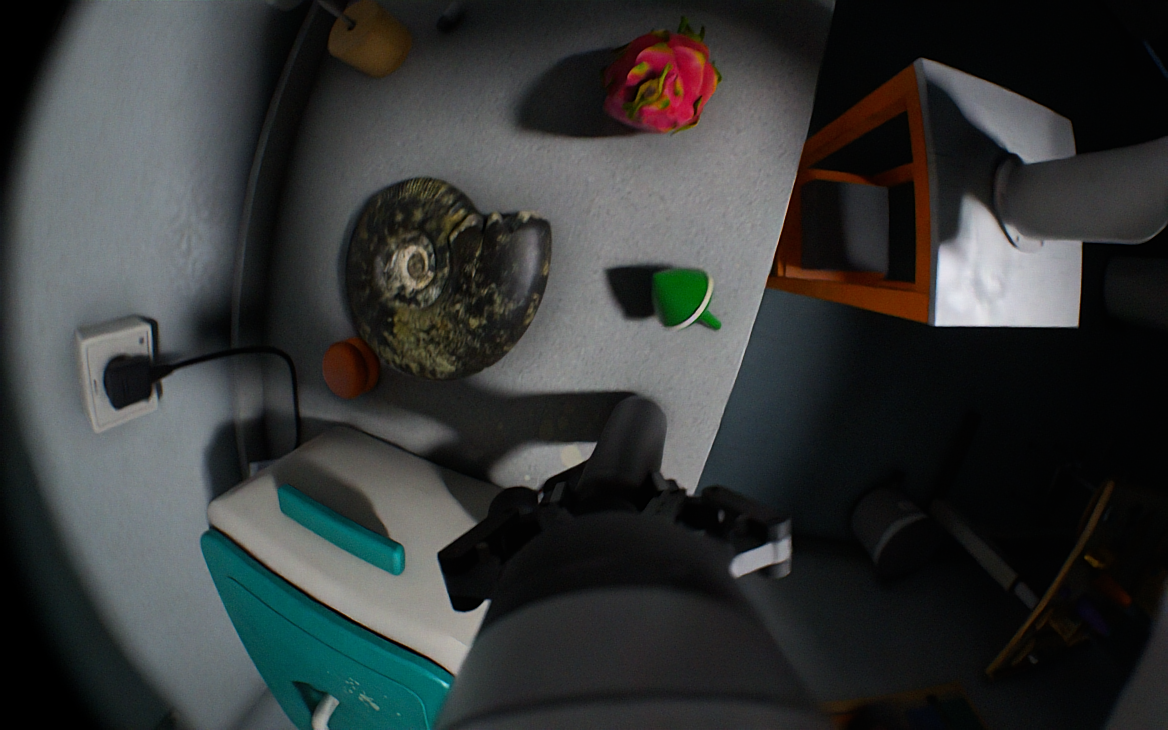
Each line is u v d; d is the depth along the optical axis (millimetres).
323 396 343
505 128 301
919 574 1214
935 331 1228
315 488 238
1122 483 533
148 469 179
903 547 1055
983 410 1288
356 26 220
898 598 1059
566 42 287
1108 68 953
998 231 365
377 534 206
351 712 176
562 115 300
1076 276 374
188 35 115
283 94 249
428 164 305
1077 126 1051
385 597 183
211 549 149
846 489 1332
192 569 221
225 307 284
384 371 338
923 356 1244
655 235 319
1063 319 385
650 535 94
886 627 912
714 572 84
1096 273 1181
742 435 1286
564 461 354
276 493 209
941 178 356
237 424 308
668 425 348
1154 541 612
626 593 65
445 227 274
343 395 305
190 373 242
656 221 317
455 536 263
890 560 1068
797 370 1248
